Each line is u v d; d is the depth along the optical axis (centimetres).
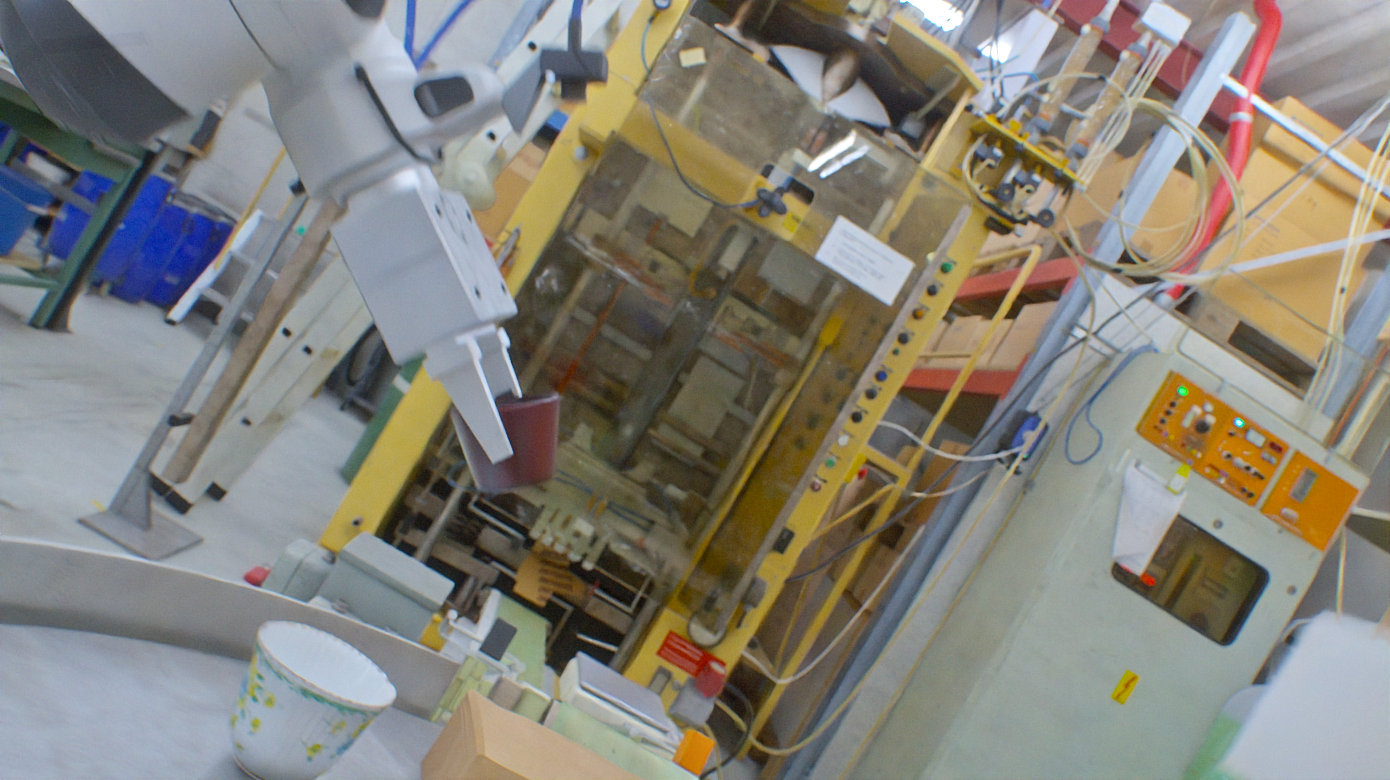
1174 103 566.1
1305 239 437.9
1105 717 363.2
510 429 67.2
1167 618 363.3
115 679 64.5
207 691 69.5
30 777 51.8
